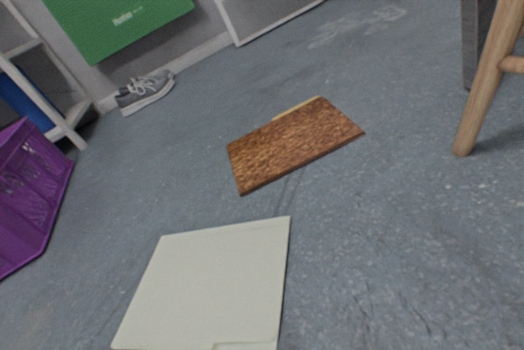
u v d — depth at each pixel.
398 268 0.409
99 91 1.723
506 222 0.393
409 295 0.379
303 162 0.657
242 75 1.245
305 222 0.538
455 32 0.794
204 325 0.461
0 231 0.783
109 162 1.160
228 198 0.682
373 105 0.709
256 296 0.460
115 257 0.698
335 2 1.462
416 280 0.388
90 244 0.785
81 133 1.670
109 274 0.661
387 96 0.712
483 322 0.327
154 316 0.513
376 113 0.682
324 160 0.639
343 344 0.370
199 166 0.843
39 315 0.659
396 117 0.643
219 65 1.496
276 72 1.114
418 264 0.402
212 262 0.550
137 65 1.692
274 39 1.431
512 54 0.633
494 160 0.467
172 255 0.609
